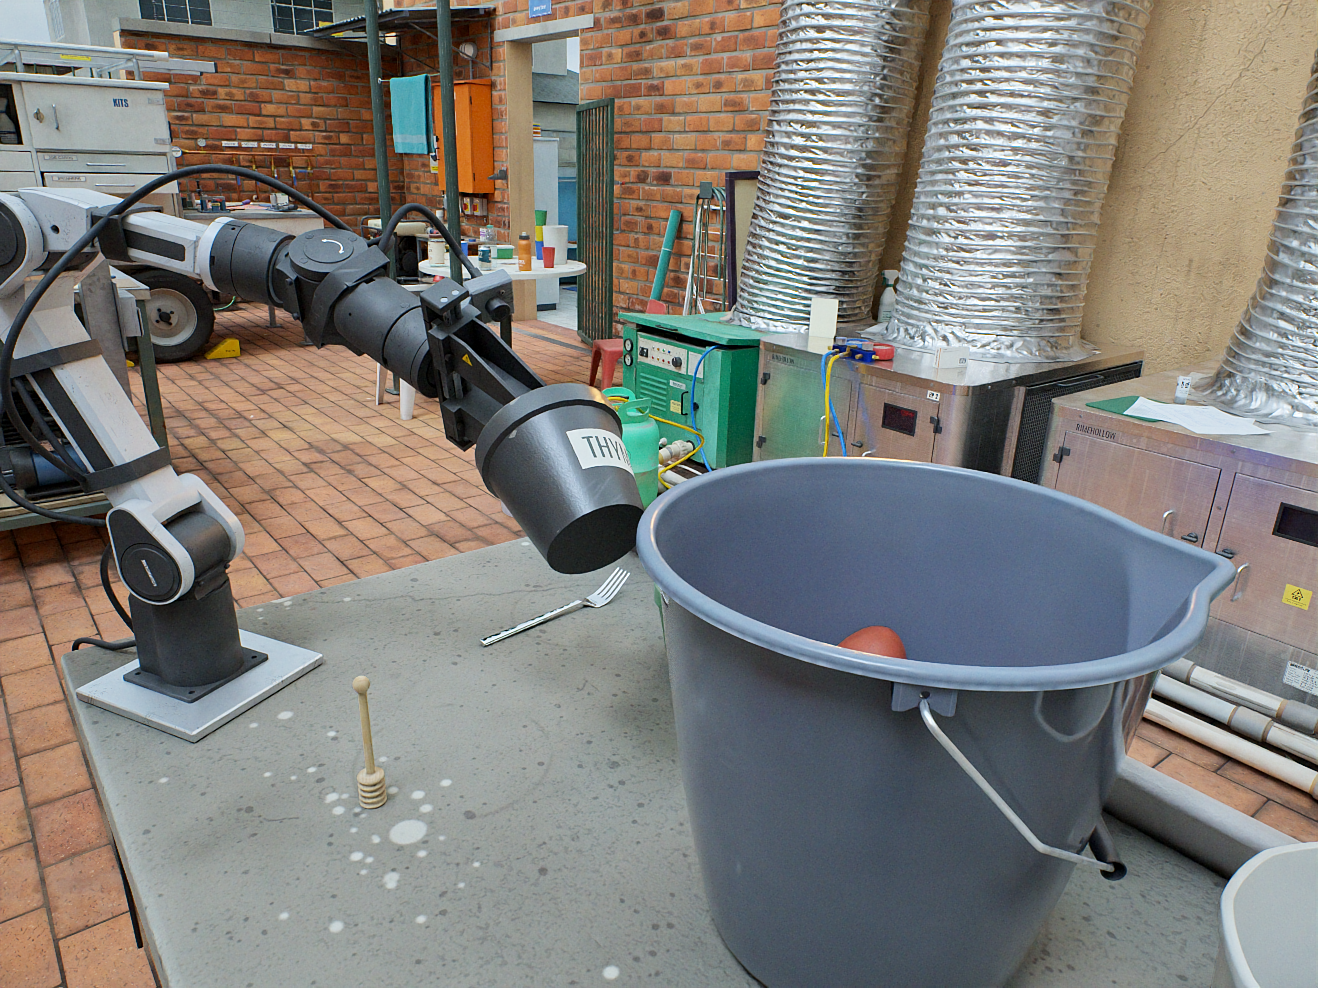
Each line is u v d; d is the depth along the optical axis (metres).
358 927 0.595
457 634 0.963
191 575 0.784
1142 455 2.474
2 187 4.947
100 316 2.685
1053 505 0.606
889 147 3.917
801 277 4.097
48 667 2.366
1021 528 0.624
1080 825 0.468
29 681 2.302
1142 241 3.586
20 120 4.913
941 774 0.421
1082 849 0.496
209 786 0.722
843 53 3.738
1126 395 2.772
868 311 4.346
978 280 3.255
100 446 0.765
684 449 4.021
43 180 5.047
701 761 0.508
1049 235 3.176
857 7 3.667
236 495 3.580
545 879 0.639
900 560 0.674
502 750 0.777
